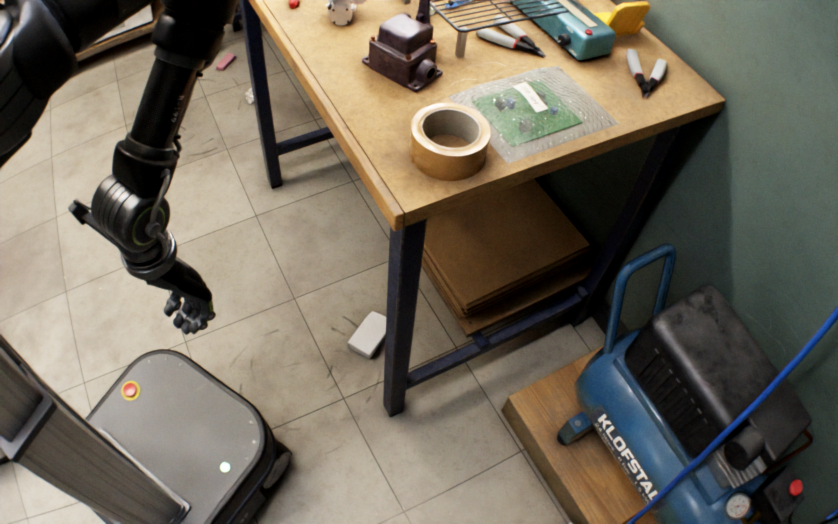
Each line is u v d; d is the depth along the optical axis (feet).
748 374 2.983
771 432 2.686
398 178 2.580
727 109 3.196
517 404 4.599
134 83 7.122
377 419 4.795
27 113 1.102
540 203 5.114
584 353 5.262
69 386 4.674
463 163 2.510
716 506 3.150
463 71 3.059
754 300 3.519
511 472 4.590
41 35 1.018
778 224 3.128
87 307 5.165
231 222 5.865
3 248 5.467
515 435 4.779
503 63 3.130
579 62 3.204
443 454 4.653
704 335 3.121
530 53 3.211
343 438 4.678
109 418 3.775
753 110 3.005
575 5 3.241
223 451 3.743
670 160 3.649
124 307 5.206
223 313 5.262
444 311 5.433
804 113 2.647
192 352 5.009
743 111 3.082
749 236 3.395
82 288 5.281
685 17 3.187
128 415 3.809
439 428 4.782
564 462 4.330
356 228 5.917
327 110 2.816
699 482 3.169
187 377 4.031
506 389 5.020
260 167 6.321
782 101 2.768
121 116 6.734
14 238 5.558
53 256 5.467
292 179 6.244
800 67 2.540
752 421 2.729
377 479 4.497
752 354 3.060
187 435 3.780
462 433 4.768
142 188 1.705
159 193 1.723
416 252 2.963
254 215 5.934
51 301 5.159
